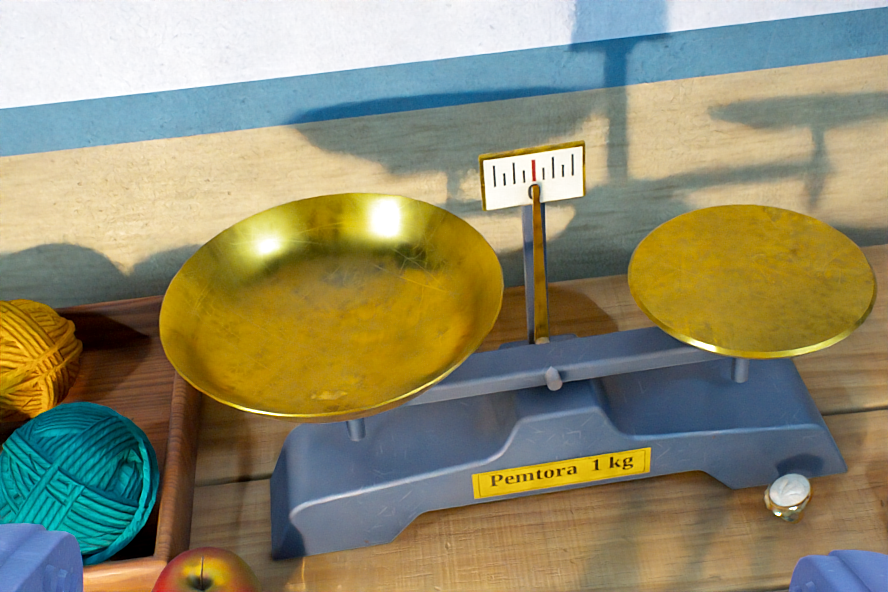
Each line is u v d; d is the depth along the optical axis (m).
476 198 0.844
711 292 0.636
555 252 0.878
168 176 0.814
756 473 0.699
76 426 0.669
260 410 0.586
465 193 0.840
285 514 0.684
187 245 0.851
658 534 0.689
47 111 0.777
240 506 0.733
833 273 0.639
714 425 0.678
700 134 0.823
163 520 0.677
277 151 0.808
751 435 0.679
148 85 0.771
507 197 0.621
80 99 0.774
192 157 0.806
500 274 0.618
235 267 0.668
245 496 0.739
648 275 0.652
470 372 0.660
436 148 0.816
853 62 0.797
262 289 0.668
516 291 0.864
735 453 0.686
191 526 0.724
